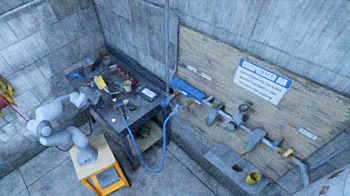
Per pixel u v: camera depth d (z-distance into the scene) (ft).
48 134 4.057
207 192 7.234
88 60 6.942
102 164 5.809
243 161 5.134
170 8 4.152
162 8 4.172
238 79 3.758
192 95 4.684
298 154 3.722
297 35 2.657
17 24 5.703
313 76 2.800
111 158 5.873
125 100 5.986
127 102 6.029
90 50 7.648
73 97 4.805
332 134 3.008
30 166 9.056
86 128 9.788
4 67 6.191
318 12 2.352
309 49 2.645
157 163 8.171
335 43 2.400
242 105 3.779
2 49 5.873
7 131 7.637
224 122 4.889
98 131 9.569
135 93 6.347
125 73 6.824
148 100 6.048
